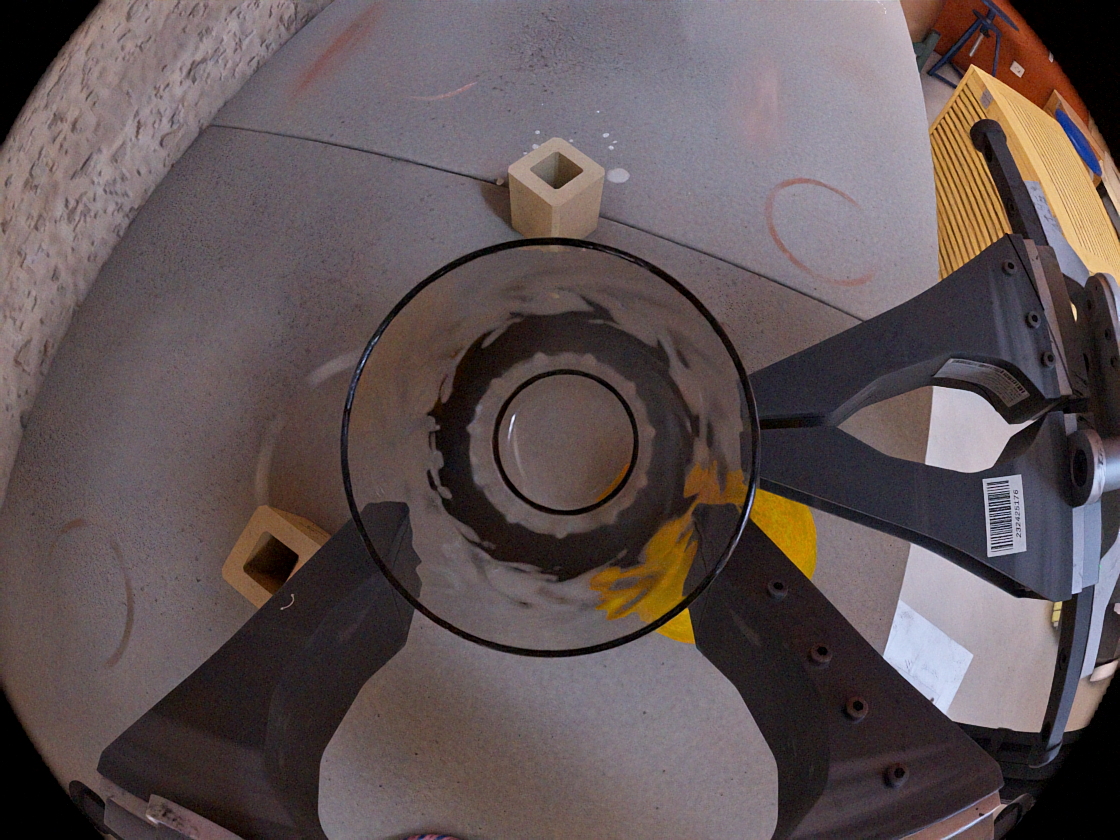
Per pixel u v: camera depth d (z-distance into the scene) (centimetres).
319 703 8.7
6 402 25.4
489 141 34.9
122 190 30.9
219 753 6.2
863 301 31.8
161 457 27.6
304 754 7.9
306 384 29.2
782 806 7.5
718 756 23.7
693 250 32.5
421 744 23.6
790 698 8.2
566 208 27.7
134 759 5.6
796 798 7.0
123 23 21.0
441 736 23.8
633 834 22.3
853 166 35.7
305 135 35.2
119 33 21.4
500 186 33.6
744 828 22.3
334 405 28.8
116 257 32.0
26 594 23.9
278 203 33.2
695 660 25.2
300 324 30.3
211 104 35.7
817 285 32.0
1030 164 75.5
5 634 22.4
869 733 6.5
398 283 31.2
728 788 23.1
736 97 37.4
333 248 32.0
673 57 38.7
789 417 11.3
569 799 22.9
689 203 33.6
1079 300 9.4
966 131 106.8
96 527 26.0
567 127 35.5
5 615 23.0
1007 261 9.4
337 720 9.3
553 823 22.5
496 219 32.8
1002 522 8.5
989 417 121.2
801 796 6.8
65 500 26.3
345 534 10.7
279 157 34.5
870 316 31.5
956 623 104.5
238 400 28.8
